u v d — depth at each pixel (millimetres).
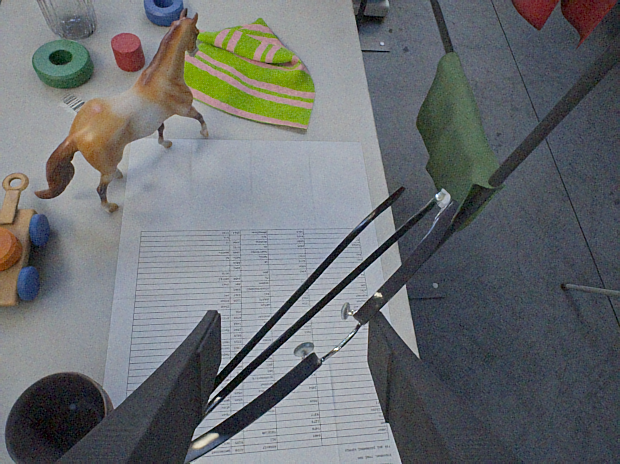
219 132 589
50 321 455
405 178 1653
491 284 1502
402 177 1653
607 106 1979
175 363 114
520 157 800
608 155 1845
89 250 494
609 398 1380
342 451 437
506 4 2217
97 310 466
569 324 1475
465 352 1384
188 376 115
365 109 642
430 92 1094
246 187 556
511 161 818
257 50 646
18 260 454
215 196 545
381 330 141
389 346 129
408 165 1682
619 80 2071
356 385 467
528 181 1726
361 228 173
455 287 1479
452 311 1439
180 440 107
